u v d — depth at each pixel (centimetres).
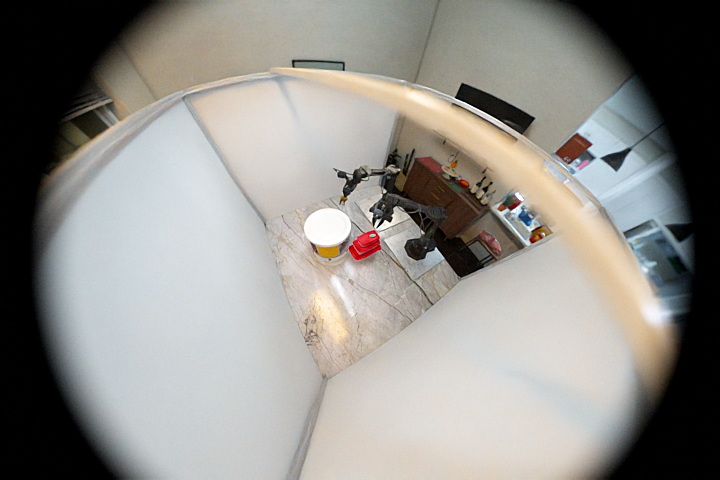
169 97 21.0
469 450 11.0
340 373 69.7
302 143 76.7
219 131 47.3
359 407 33.3
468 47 83.8
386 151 115.2
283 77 43.8
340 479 14.0
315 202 126.0
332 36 80.7
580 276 20.1
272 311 56.9
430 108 8.0
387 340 83.0
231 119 46.5
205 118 39.8
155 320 12.6
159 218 18.2
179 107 27.4
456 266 207.1
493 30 60.2
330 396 47.9
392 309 92.3
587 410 6.0
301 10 55.7
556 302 21.3
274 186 90.7
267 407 24.2
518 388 14.2
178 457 6.5
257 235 81.4
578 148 67.1
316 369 67.7
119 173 10.9
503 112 93.5
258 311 45.5
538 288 29.9
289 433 24.1
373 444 19.2
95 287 6.7
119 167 10.8
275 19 54.7
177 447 7.1
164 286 16.0
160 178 19.6
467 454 10.6
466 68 98.9
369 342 81.4
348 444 21.4
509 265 60.1
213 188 43.7
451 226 195.7
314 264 99.9
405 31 92.1
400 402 27.8
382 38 94.2
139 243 13.4
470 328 39.8
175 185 24.1
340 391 48.7
